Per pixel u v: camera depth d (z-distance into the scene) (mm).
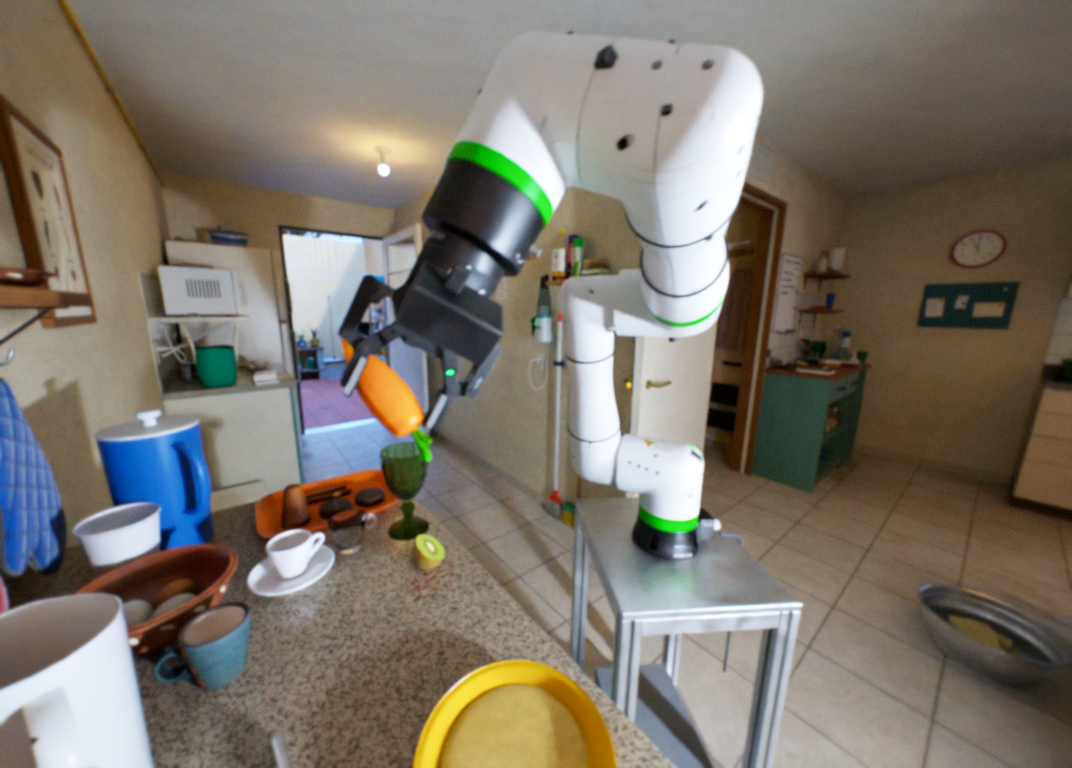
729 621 723
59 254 912
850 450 3443
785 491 2855
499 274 338
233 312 2258
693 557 861
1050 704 1315
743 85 232
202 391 2009
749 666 1445
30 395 739
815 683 1381
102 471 1037
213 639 455
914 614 1702
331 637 499
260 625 517
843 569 1995
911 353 3334
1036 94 1882
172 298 2085
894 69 1699
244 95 1956
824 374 2702
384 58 1656
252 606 550
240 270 2827
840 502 2697
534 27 1466
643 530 890
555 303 2299
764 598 740
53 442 800
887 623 1651
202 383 2187
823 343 3435
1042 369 2796
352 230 3994
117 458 589
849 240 3577
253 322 2926
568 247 2052
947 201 3071
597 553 875
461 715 398
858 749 1174
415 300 235
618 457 881
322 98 1977
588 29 1474
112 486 602
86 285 1053
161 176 3071
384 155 2602
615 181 295
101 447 589
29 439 532
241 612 461
